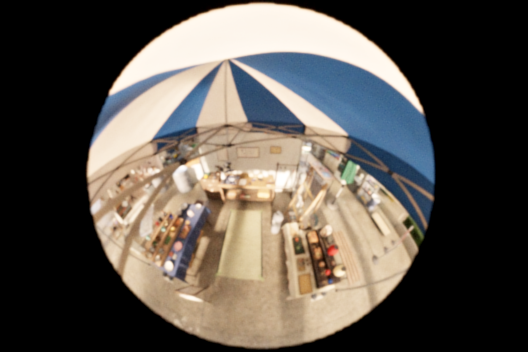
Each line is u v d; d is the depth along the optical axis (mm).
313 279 757
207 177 2657
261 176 2803
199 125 2223
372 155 586
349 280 659
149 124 616
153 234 851
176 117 1009
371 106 237
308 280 757
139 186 167
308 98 687
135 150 706
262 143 2573
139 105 300
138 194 2556
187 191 3147
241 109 1606
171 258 815
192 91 748
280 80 626
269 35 71
